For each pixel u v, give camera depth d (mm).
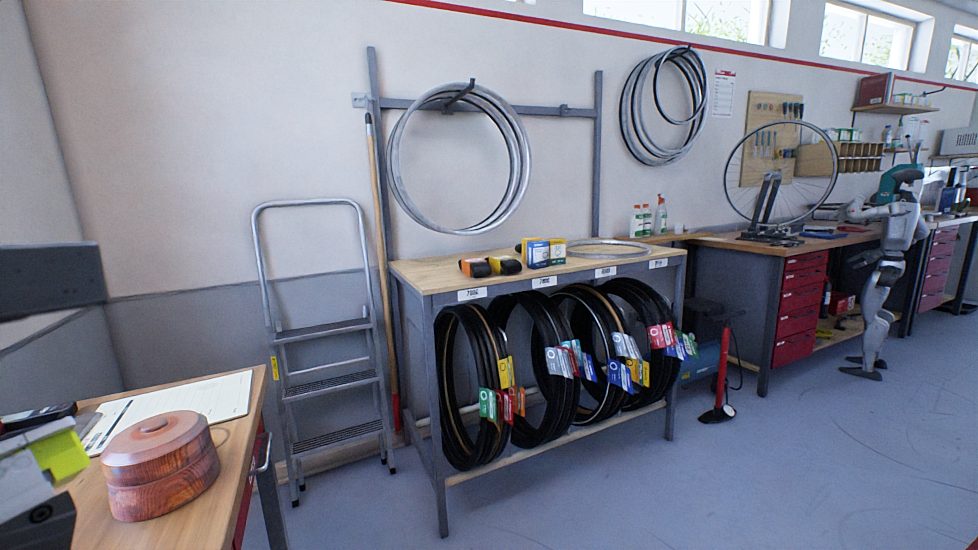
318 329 1642
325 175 1633
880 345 2375
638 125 2290
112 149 1338
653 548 1385
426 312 1264
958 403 2156
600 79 2080
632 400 1835
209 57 1402
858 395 2273
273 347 1570
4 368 943
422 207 1833
